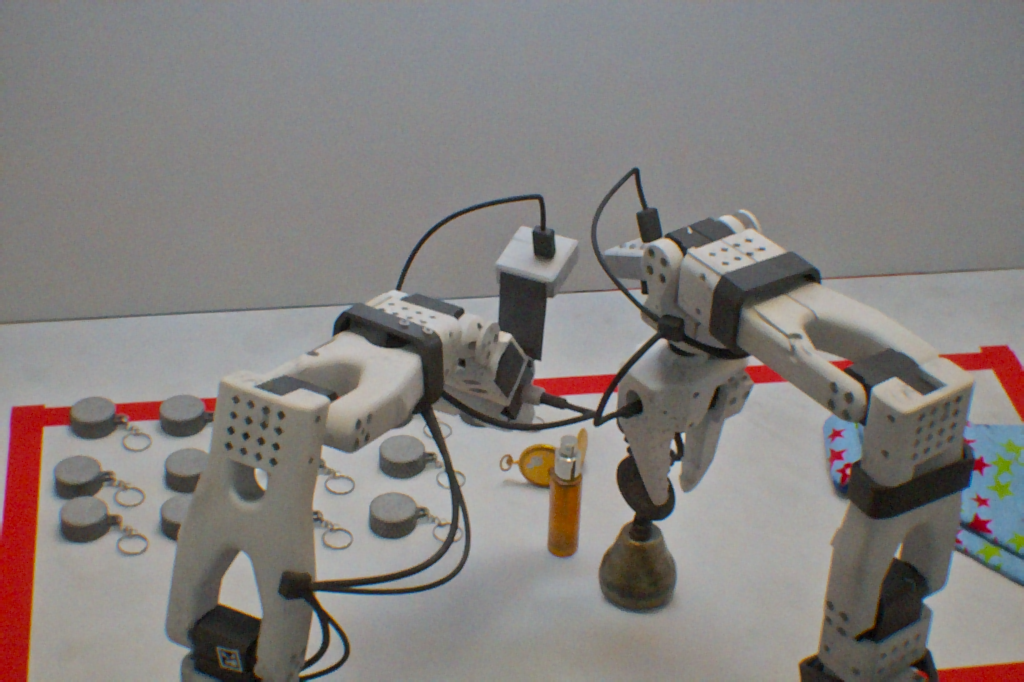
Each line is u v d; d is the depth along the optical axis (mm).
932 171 1500
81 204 1410
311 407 918
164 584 1231
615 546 1221
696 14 1396
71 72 1352
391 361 1004
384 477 1324
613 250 1133
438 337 1024
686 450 1141
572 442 1218
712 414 1106
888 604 995
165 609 1212
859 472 955
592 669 1182
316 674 1006
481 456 1346
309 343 1448
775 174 1481
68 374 1407
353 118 1403
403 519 1267
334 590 941
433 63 1388
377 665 1179
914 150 1487
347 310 1030
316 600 944
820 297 1007
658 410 1072
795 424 1386
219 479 940
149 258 1444
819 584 1250
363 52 1375
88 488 1291
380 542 1270
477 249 1480
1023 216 1535
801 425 1386
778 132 1460
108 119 1376
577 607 1226
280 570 936
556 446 1357
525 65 1399
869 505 949
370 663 1180
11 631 1192
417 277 1487
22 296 1446
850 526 968
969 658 1199
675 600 1234
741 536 1286
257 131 1398
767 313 993
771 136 1462
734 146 1462
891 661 1019
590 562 1261
